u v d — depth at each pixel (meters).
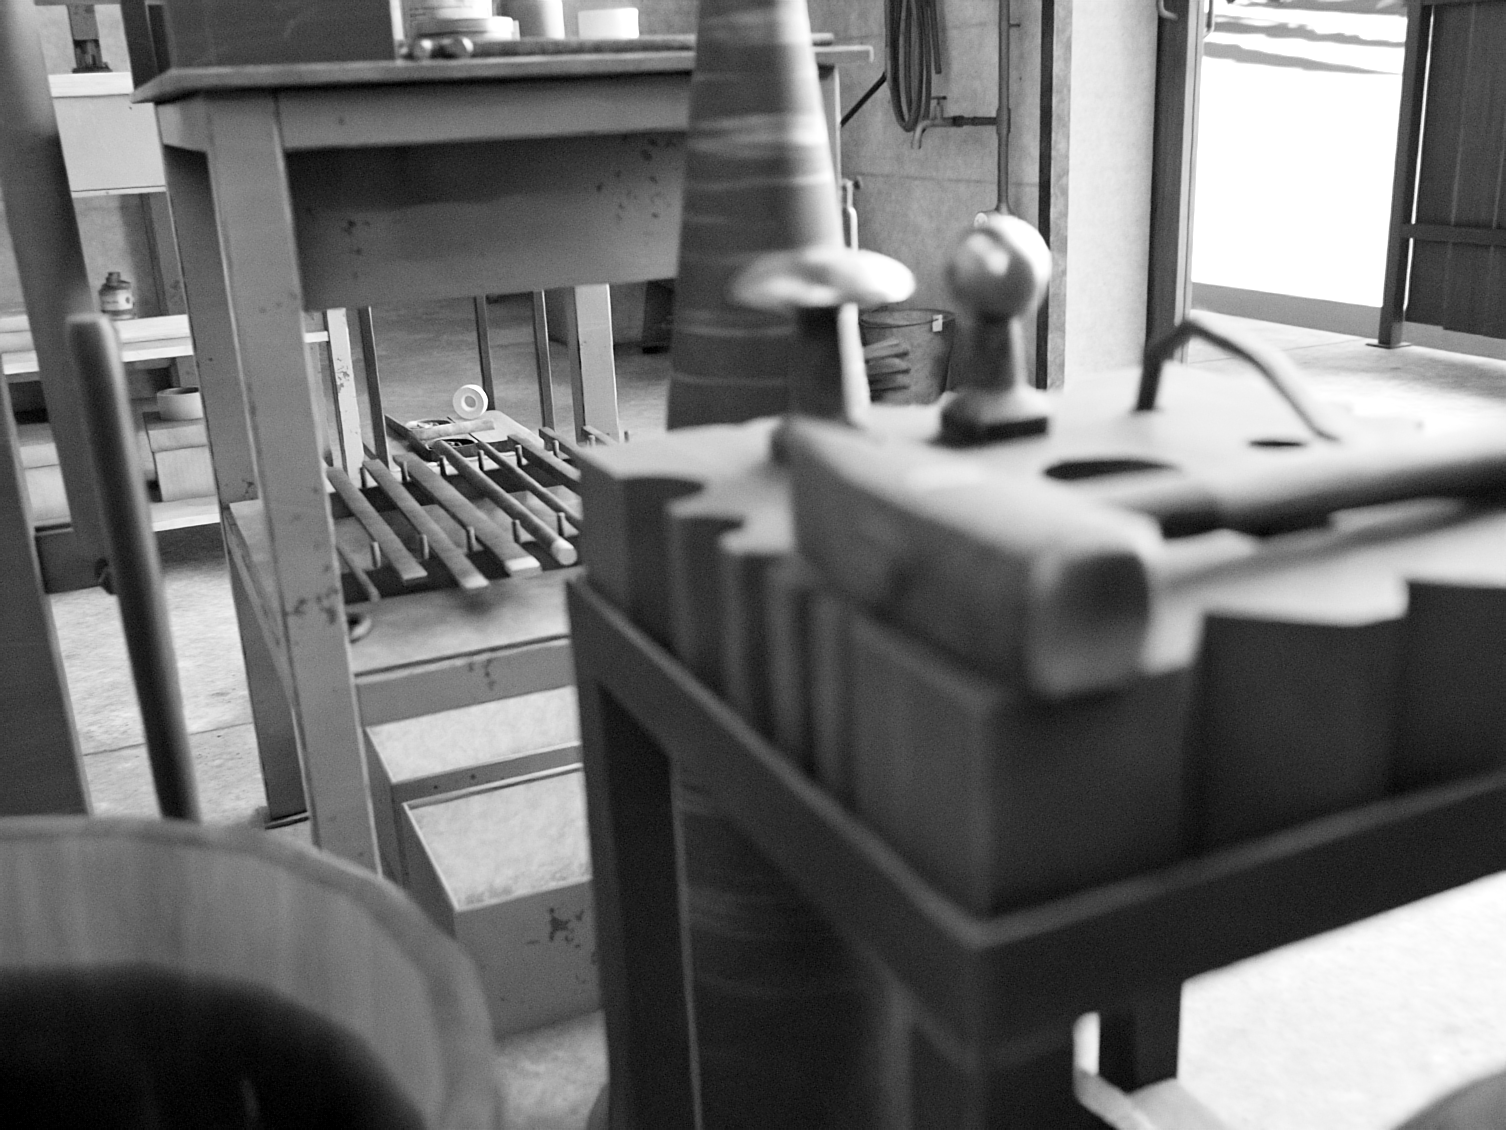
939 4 3.830
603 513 0.677
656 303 4.912
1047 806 0.409
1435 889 0.477
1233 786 0.470
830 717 0.482
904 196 4.155
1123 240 3.650
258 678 1.718
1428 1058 1.262
